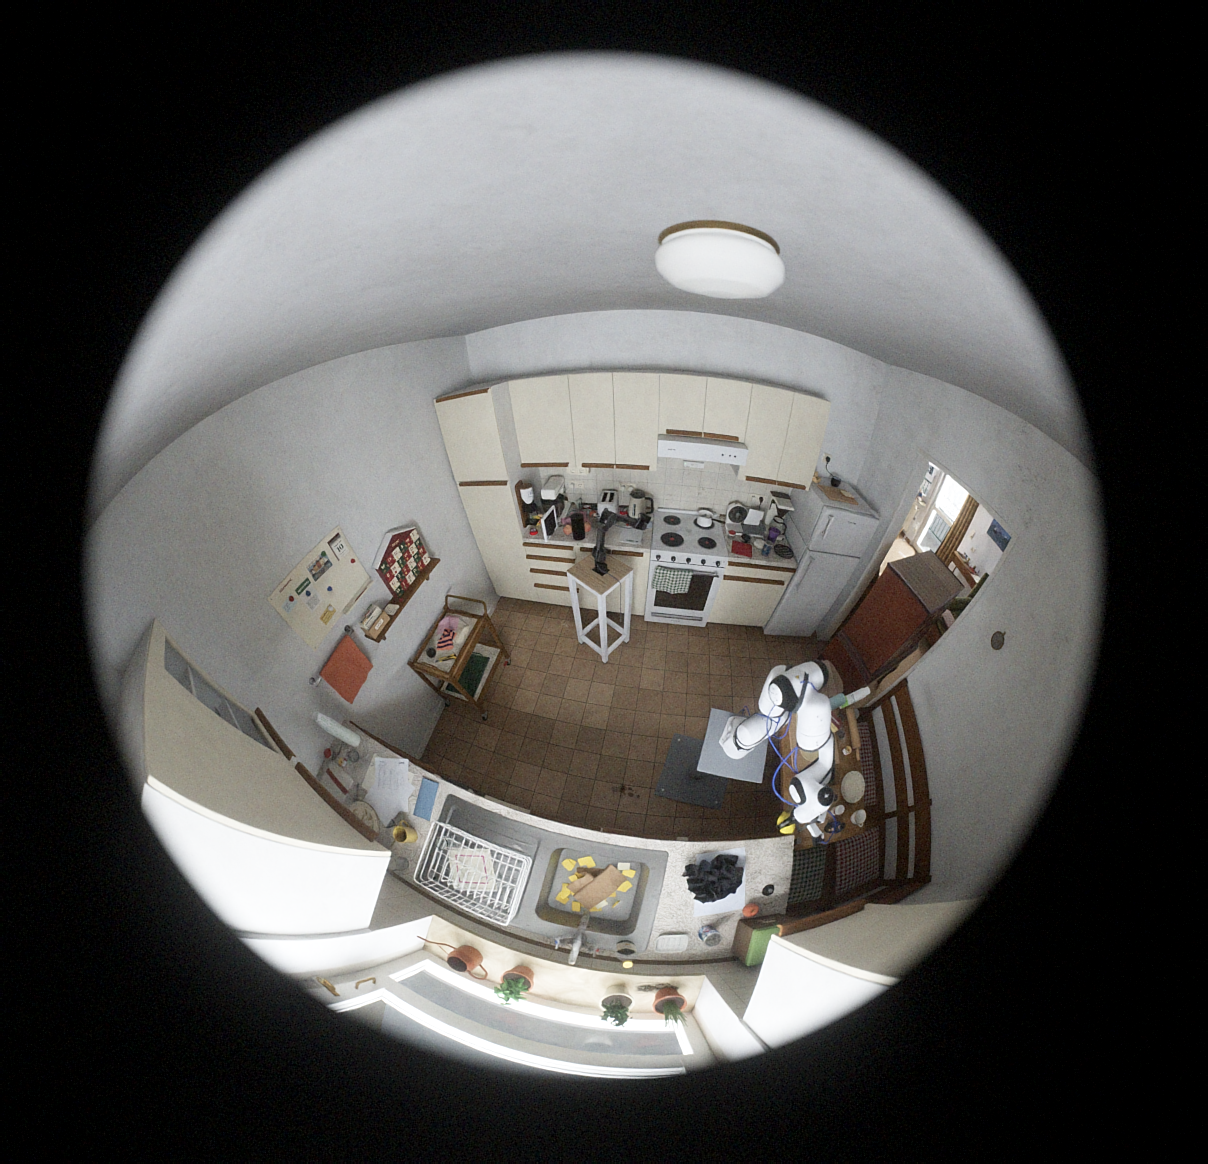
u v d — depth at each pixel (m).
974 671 0.512
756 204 0.163
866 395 1.352
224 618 0.509
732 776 1.016
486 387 1.579
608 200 0.227
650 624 2.726
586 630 2.556
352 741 1.006
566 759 1.824
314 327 0.380
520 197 0.195
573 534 2.241
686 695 2.150
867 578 1.741
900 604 1.138
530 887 0.642
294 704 0.829
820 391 1.501
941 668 0.773
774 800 1.378
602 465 2.023
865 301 0.361
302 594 0.945
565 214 0.273
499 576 2.767
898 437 1.207
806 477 1.703
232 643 0.537
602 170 0.140
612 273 0.692
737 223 0.244
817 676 0.665
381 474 1.399
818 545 1.717
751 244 0.268
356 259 0.202
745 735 0.863
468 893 0.586
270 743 0.486
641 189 0.188
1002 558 0.406
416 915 0.359
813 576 1.897
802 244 0.237
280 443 0.714
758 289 0.373
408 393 1.440
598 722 2.040
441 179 0.099
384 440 1.362
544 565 2.524
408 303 0.587
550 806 1.552
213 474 0.407
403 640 1.709
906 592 1.089
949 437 0.709
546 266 0.575
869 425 1.489
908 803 0.602
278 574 0.810
